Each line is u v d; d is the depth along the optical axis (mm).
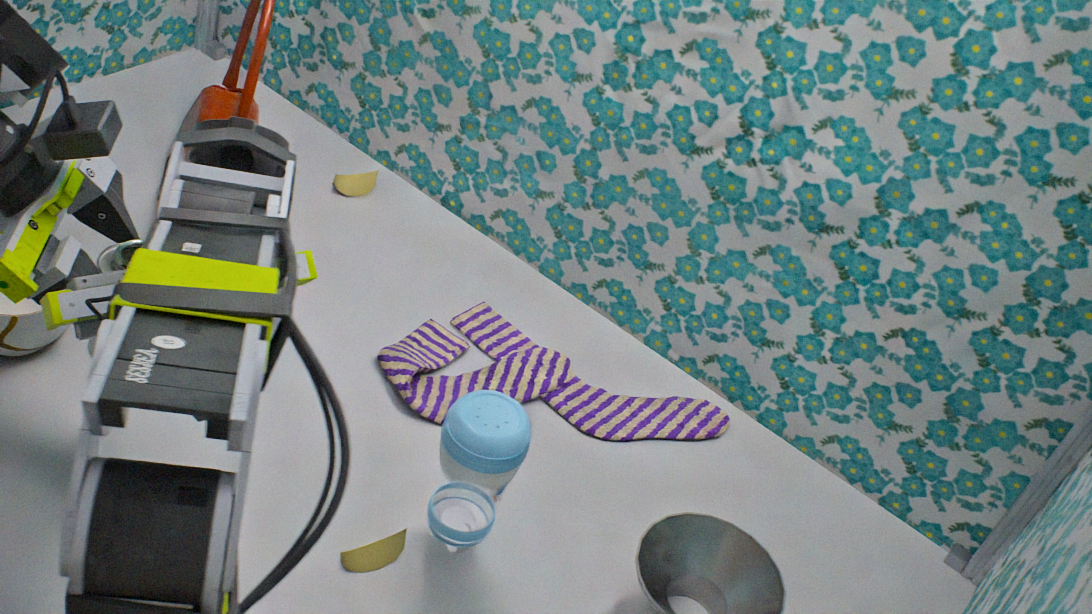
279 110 1523
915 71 1051
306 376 1192
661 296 1319
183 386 480
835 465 1275
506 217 1405
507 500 1138
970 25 1008
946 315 1129
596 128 1277
